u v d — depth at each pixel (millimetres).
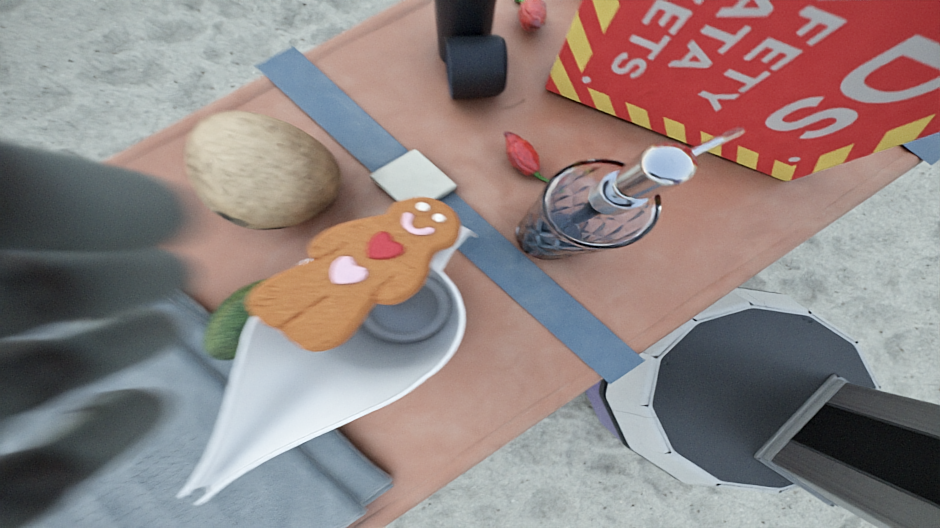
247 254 307
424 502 802
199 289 304
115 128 825
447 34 286
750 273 323
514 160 304
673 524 829
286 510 272
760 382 606
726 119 283
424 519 800
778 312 617
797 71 222
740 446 596
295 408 178
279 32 862
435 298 307
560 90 321
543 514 815
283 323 161
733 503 840
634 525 824
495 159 326
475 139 326
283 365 187
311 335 161
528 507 814
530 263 317
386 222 173
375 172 307
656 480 834
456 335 190
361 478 282
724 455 594
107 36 839
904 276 905
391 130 321
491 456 818
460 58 268
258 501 273
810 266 893
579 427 833
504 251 317
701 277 323
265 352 180
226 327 241
